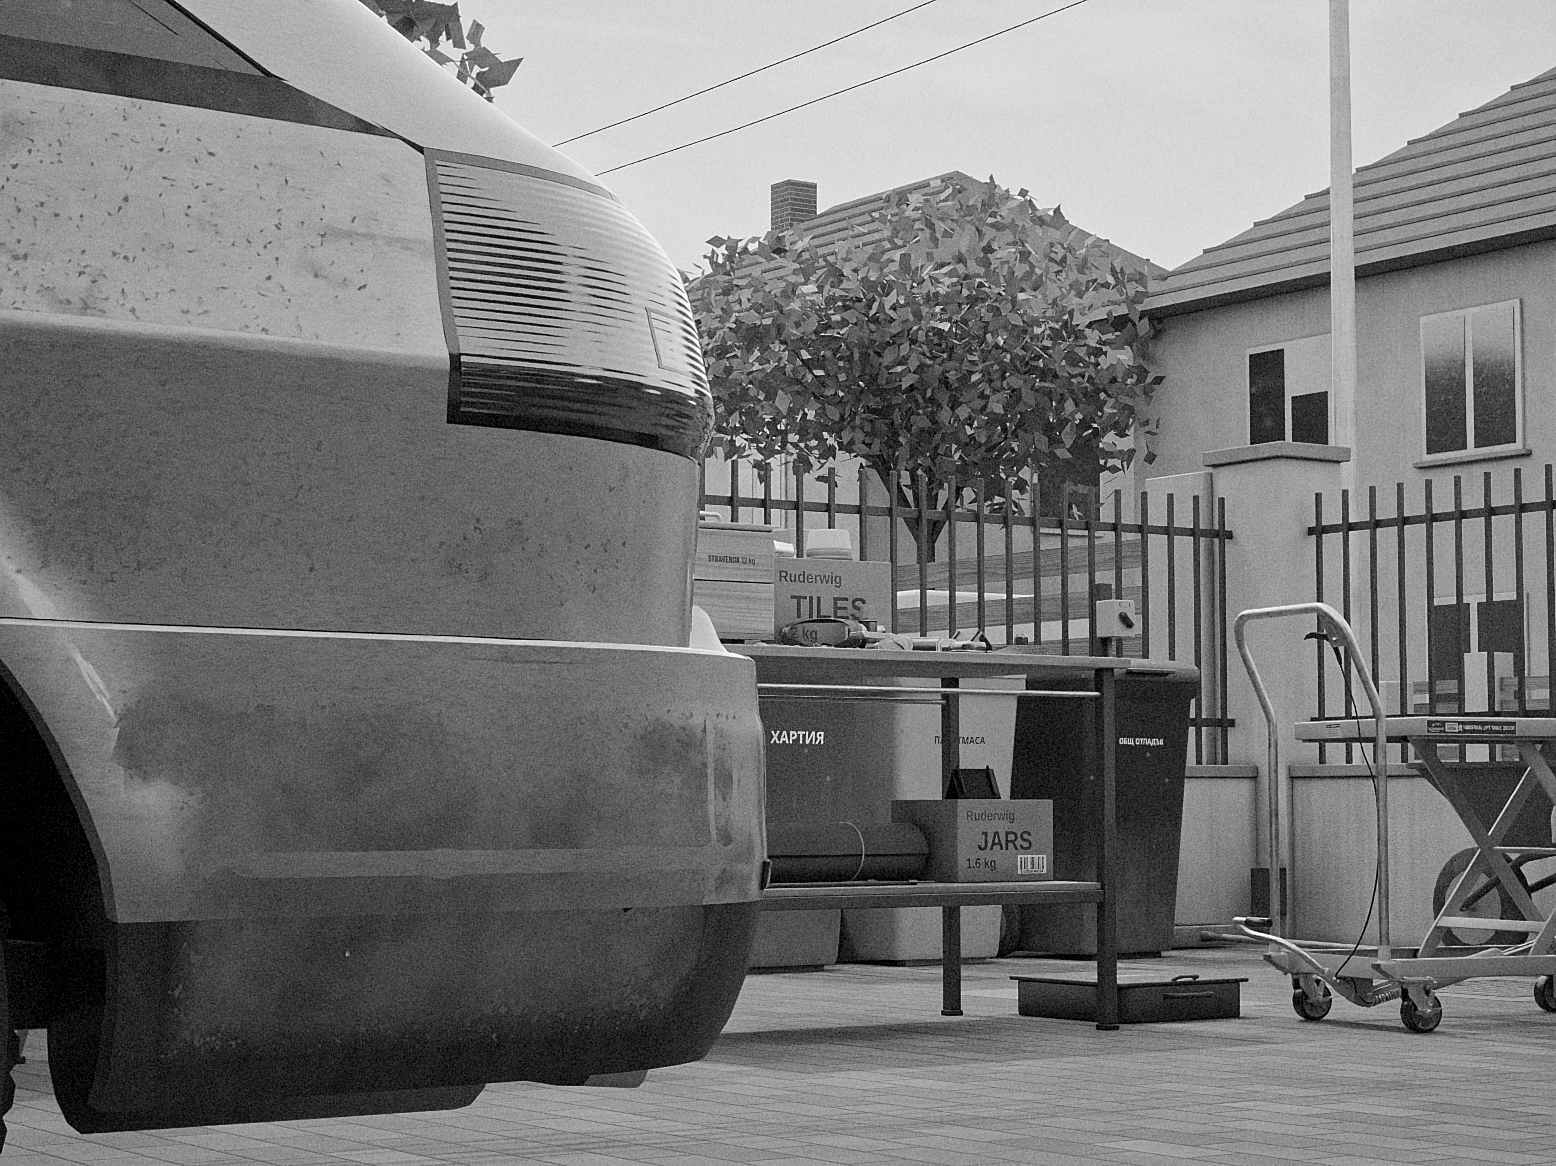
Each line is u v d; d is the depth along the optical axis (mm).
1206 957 8903
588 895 2260
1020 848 6136
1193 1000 6305
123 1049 2019
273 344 2106
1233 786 9867
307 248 2153
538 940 2235
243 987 2083
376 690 2150
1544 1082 4886
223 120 2142
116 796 2007
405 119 2246
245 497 2096
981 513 9434
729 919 2394
